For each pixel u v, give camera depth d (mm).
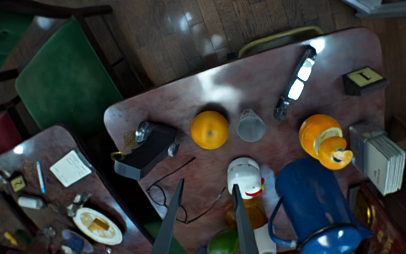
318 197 316
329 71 333
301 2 810
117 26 927
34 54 669
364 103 349
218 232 482
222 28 898
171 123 405
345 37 306
